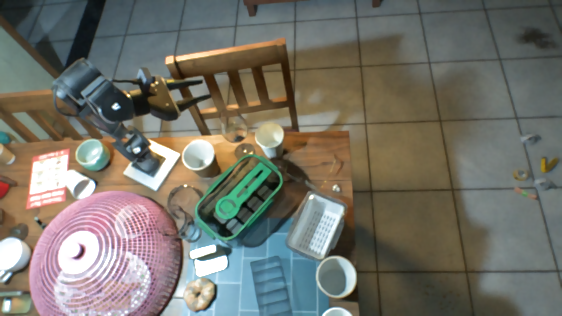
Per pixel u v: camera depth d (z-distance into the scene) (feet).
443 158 6.522
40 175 4.479
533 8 7.670
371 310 5.634
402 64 7.480
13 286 3.922
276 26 8.333
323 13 8.323
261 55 4.415
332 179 3.987
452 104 6.951
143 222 3.953
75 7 9.518
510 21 7.599
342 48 7.835
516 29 7.494
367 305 5.672
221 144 4.344
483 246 5.815
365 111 7.118
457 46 7.494
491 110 6.797
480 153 6.472
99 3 9.457
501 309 5.407
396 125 6.910
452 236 5.944
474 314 5.428
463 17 7.792
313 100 7.372
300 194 3.961
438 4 8.028
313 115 7.226
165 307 3.637
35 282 3.419
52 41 9.087
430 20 7.865
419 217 6.140
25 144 4.715
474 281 5.618
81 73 2.350
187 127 7.478
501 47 7.353
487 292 5.529
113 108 2.285
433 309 5.529
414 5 8.097
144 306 3.410
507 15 7.674
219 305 3.572
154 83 2.511
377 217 6.228
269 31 8.295
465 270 5.705
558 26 7.400
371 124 6.984
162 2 9.157
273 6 8.611
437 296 5.598
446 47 7.516
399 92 7.204
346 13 8.238
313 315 3.429
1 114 4.680
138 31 8.828
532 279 5.521
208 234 3.519
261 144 4.092
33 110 4.701
